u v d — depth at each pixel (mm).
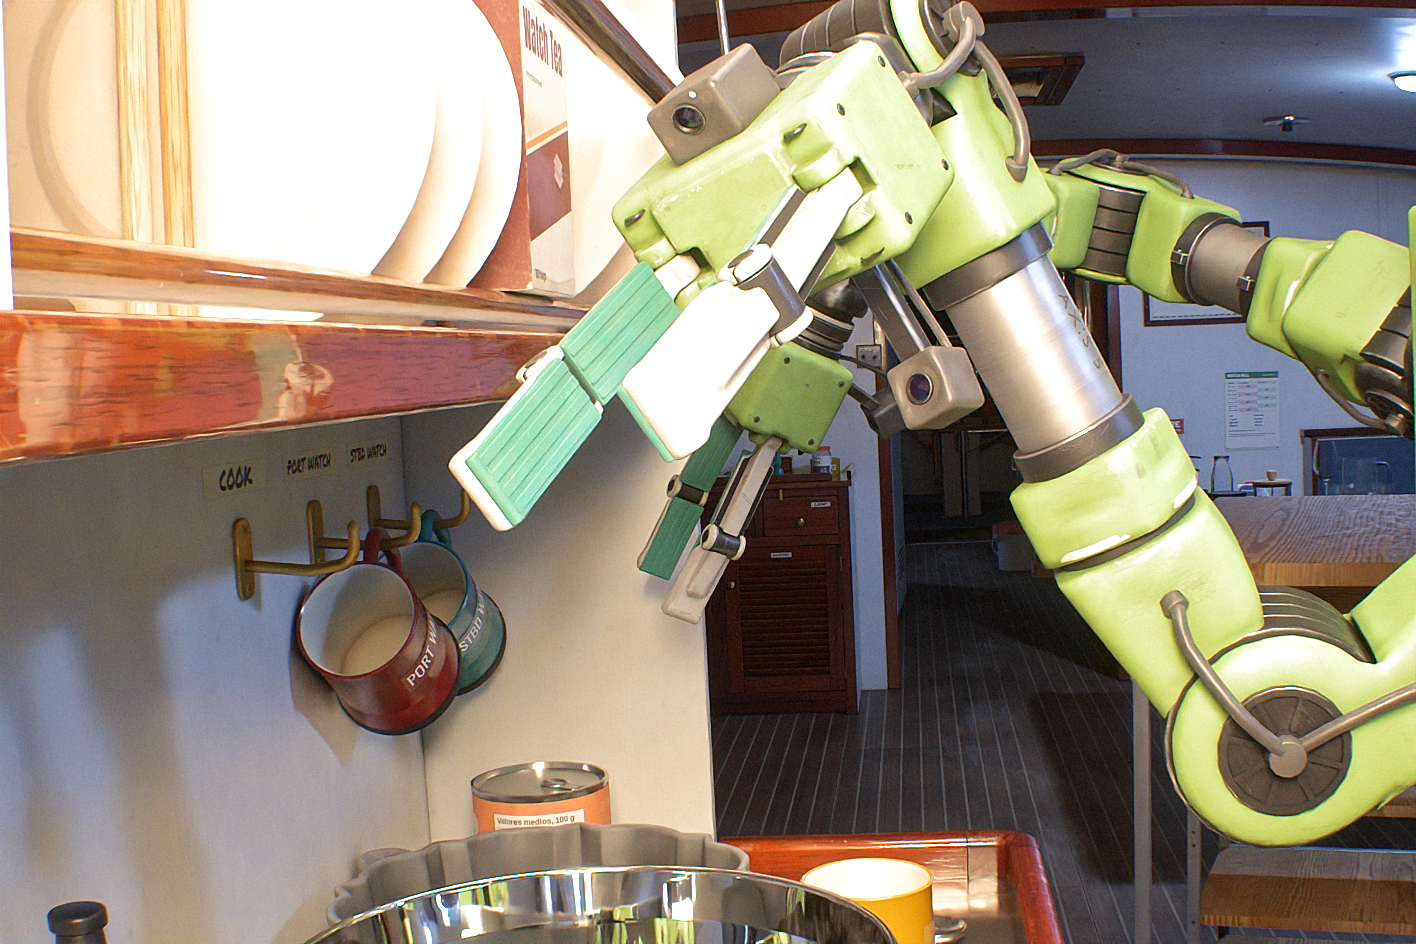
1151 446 655
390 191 602
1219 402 6321
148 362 330
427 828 1313
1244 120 5303
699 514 1158
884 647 6528
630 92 945
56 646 742
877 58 555
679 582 1095
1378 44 3903
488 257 803
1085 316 7575
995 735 5649
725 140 546
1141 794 2443
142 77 549
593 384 528
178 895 855
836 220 514
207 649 913
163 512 864
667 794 1295
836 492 6044
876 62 553
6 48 611
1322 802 646
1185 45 4007
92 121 596
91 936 620
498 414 489
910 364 600
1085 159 1244
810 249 493
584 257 958
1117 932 3649
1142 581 648
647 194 564
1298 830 651
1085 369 653
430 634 1061
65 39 594
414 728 1091
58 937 618
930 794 4934
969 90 637
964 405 595
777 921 623
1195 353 6315
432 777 1313
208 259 447
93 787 770
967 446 12621
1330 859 3249
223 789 924
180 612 880
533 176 811
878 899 957
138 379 326
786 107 532
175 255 425
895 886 1030
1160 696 660
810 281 499
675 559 1164
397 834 1236
